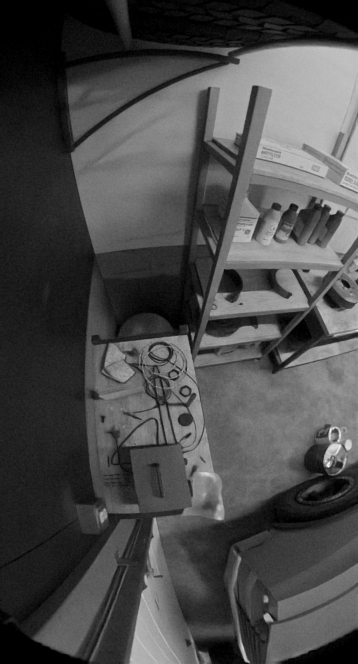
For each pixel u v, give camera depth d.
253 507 1.324
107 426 0.792
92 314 1.007
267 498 1.362
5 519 0.159
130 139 0.605
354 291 1.122
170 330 1.671
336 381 1.920
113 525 0.568
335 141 0.584
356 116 0.391
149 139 0.621
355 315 1.220
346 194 0.498
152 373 0.907
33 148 0.323
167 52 0.249
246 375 1.907
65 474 0.432
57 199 0.552
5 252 0.314
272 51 0.217
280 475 1.465
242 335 1.506
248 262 0.775
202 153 0.683
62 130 0.454
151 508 0.550
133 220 0.978
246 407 1.762
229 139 0.644
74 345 0.716
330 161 0.520
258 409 1.757
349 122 0.452
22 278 0.390
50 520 0.276
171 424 0.816
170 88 0.423
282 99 0.445
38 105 0.246
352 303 1.088
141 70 0.330
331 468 1.223
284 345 1.905
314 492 1.168
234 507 1.327
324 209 0.713
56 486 0.366
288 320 2.049
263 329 1.545
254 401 1.792
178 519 1.261
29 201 0.379
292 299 1.192
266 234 0.776
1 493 0.185
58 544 0.249
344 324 1.169
